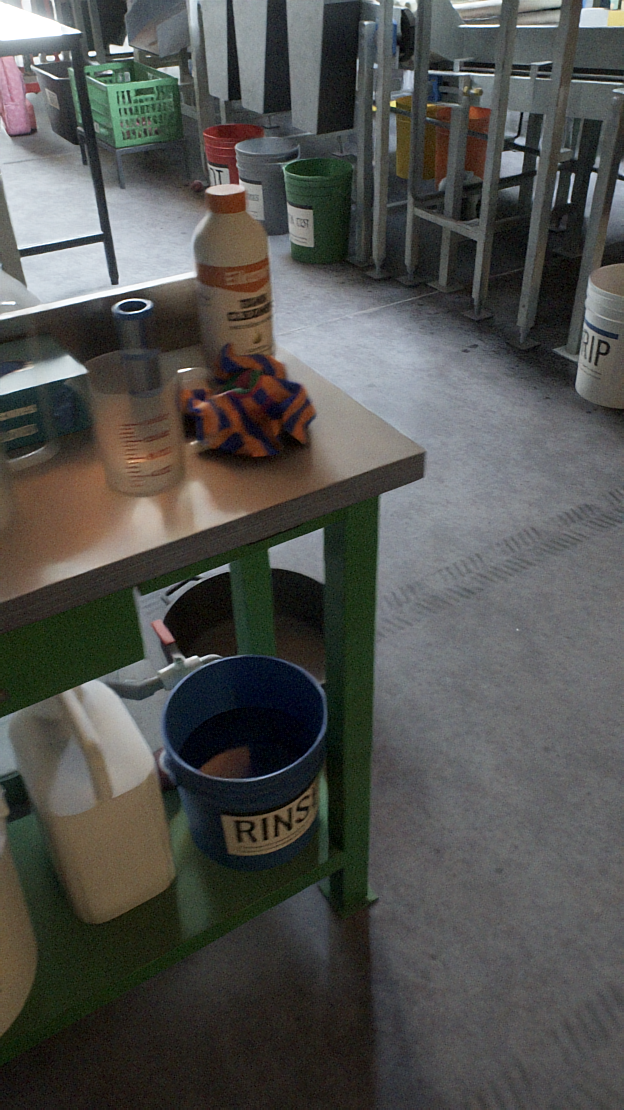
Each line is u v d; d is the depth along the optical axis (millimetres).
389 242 4144
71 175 5128
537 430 2749
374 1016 1359
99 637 892
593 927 1465
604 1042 1326
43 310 1037
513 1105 1263
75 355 1085
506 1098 1270
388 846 1590
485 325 3381
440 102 3337
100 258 4045
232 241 966
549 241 4101
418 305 3549
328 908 1498
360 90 3531
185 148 4955
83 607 861
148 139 4836
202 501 876
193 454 947
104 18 7158
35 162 5372
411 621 2061
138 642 923
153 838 1251
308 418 979
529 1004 1370
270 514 872
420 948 1441
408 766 1729
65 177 5097
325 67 3477
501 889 1520
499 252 4005
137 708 1735
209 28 4110
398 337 3314
